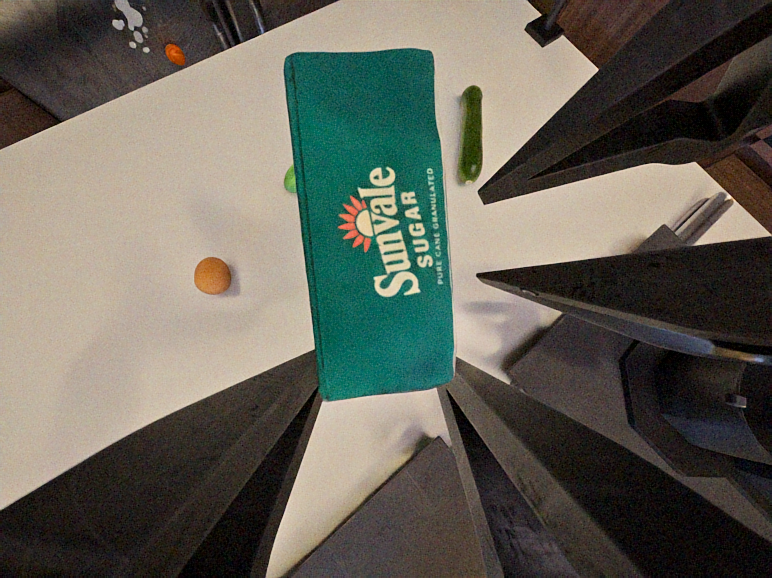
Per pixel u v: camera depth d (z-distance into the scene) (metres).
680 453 0.309
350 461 0.316
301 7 0.551
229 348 0.331
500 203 0.414
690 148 0.079
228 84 0.417
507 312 0.375
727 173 0.584
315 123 0.058
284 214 0.377
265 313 0.345
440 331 0.062
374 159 0.059
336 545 0.266
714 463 0.310
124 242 0.348
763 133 0.514
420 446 0.327
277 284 0.354
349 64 0.058
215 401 0.051
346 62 0.058
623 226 0.425
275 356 0.334
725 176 0.589
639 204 0.438
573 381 0.325
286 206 0.380
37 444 0.292
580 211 0.424
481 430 0.057
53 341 0.315
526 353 0.330
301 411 0.074
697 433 0.293
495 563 0.052
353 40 0.459
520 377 0.320
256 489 0.058
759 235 0.446
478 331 0.365
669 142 0.077
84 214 0.352
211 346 0.330
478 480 0.061
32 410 0.298
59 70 0.408
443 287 0.062
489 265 0.389
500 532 0.054
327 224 0.059
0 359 0.306
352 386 0.062
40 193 0.352
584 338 0.339
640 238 0.423
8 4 0.338
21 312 0.319
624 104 0.066
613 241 0.417
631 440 0.316
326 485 0.308
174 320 0.333
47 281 0.329
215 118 0.401
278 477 0.060
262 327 0.341
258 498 0.057
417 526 0.276
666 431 0.313
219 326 0.336
